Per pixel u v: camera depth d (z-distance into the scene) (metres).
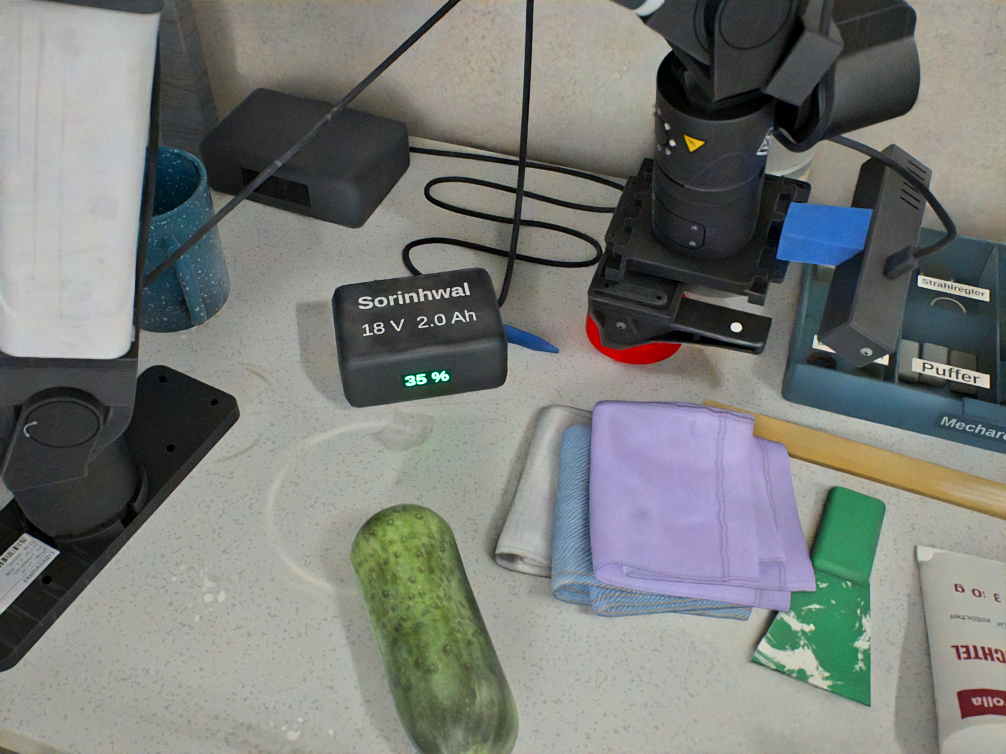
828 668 0.496
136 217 0.424
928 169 0.542
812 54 0.414
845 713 0.488
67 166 0.384
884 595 0.532
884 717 0.486
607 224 0.739
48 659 0.503
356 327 0.588
